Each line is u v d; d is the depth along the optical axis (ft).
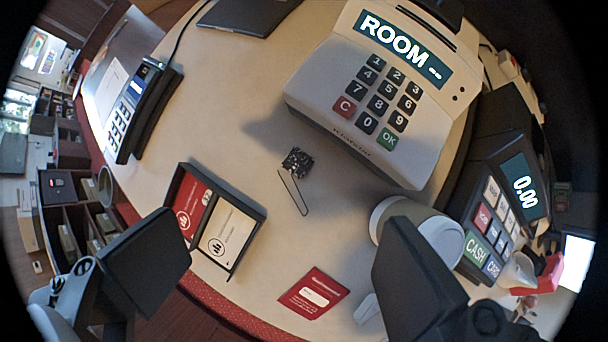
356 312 0.563
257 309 0.651
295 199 0.645
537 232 0.391
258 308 0.651
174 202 0.670
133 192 0.710
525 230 0.434
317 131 0.643
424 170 0.405
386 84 0.400
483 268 0.419
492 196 0.425
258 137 0.658
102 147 0.751
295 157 0.628
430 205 0.605
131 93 0.584
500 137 0.379
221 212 0.645
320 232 0.637
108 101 0.757
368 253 0.622
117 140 0.577
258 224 0.581
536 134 0.303
